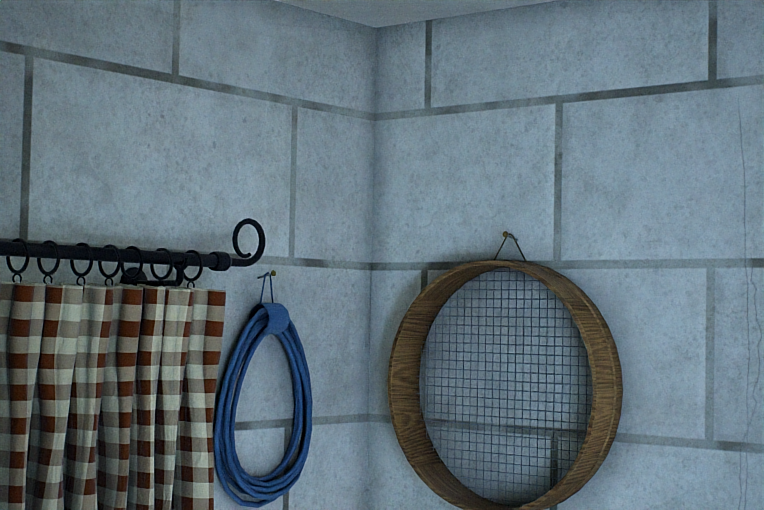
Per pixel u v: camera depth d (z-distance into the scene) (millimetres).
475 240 1974
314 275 1994
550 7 1914
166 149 1782
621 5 1843
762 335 1696
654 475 1779
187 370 1630
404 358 1991
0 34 1591
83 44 1682
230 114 1870
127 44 1735
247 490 1836
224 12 1865
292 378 1956
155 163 1767
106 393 1538
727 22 1746
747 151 1720
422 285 2030
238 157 1881
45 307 1465
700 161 1760
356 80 2072
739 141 1728
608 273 1836
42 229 1631
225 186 1861
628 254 1818
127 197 1731
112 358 1541
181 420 1638
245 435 1883
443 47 2027
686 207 1769
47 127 1639
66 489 1523
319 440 1997
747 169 1719
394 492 2044
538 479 1888
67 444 1520
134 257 1618
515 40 1948
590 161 1861
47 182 1638
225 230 1860
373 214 2095
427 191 2033
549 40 1912
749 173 1717
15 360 1429
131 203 1736
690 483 1747
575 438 1855
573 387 1861
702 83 1763
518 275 1925
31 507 1483
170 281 1688
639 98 1819
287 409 1947
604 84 1854
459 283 1968
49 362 1469
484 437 1948
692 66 1773
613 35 1849
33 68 1625
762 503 1686
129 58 1737
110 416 1538
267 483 1877
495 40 1969
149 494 1556
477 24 1991
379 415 2069
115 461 1540
